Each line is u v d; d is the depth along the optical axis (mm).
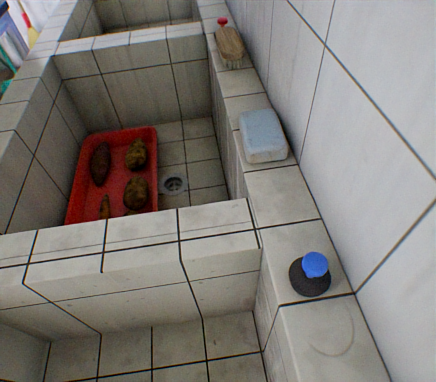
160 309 489
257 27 562
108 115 910
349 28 253
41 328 489
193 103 919
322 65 315
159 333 550
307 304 314
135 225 396
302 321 303
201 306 504
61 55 752
